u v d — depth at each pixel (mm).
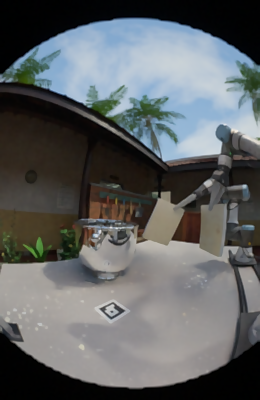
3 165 1140
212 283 327
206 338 84
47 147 1958
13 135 1169
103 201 1708
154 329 159
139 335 140
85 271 439
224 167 352
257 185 2318
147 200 2644
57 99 643
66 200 2462
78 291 288
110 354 72
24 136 1417
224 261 506
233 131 205
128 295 312
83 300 249
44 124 1747
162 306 251
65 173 2418
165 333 140
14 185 1429
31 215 1770
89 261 345
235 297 190
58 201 2297
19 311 78
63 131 2209
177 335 125
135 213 2250
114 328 159
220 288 277
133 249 420
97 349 80
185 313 203
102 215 1691
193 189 3918
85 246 347
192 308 218
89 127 1444
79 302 234
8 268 215
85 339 102
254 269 287
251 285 201
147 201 2641
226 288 262
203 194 474
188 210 3983
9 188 1333
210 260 564
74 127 1269
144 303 271
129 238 391
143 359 62
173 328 153
